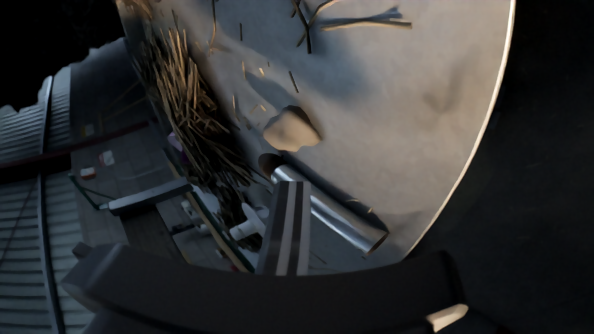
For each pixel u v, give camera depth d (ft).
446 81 0.247
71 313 2.970
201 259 5.197
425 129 0.282
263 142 0.814
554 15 0.976
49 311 2.583
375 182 0.390
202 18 0.938
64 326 2.294
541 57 1.142
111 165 9.720
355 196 0.451
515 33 1.488
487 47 0.187
